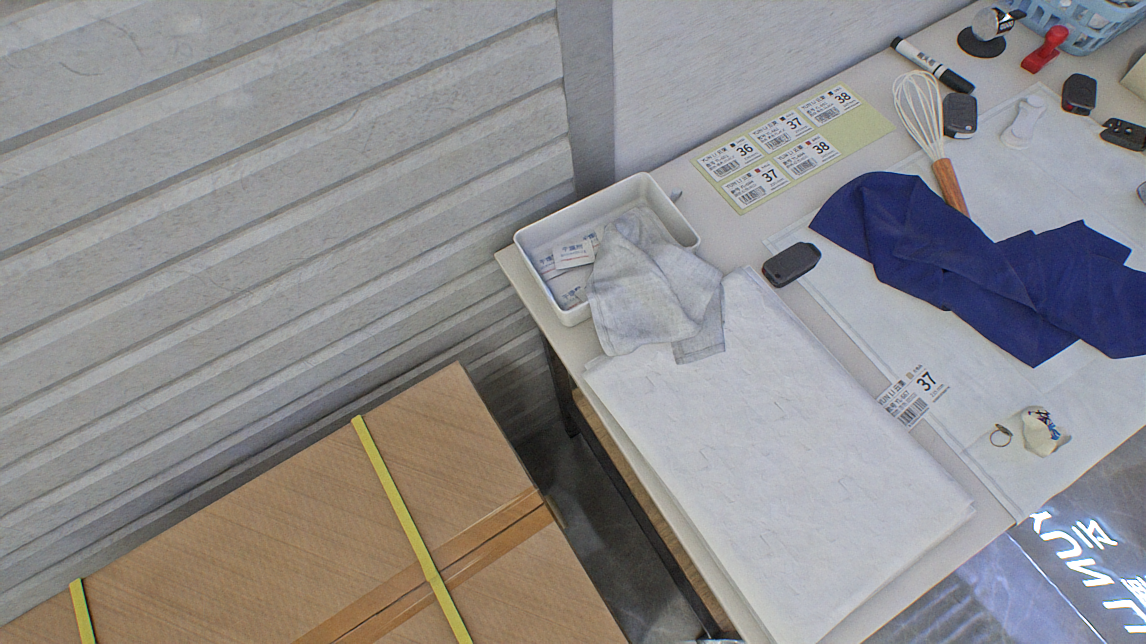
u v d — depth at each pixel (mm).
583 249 771
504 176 708
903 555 589
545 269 765
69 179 454
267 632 660
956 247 736
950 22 946
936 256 725
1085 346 693
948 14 982
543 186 756
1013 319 700
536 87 629
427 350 902
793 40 813
